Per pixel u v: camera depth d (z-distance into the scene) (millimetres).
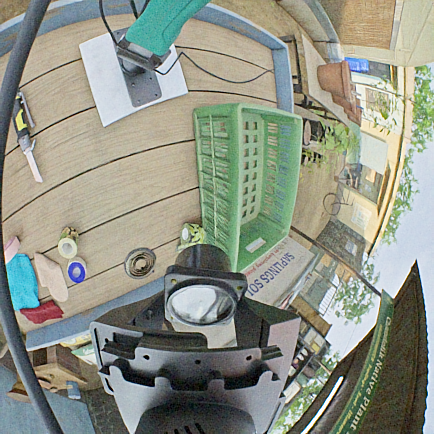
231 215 373
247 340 91
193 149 418
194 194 480
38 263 277
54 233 301
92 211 343
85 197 321
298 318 67
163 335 64
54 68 144
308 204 3067
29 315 292
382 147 2181
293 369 1870
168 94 304
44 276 295
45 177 244
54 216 288
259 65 381
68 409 1035
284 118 389
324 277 3427
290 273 1657
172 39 117
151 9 66
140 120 317
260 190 617
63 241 281
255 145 509
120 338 65
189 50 277
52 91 171
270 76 423
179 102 341
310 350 2179
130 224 412
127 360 51
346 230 4822
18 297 249
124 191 370
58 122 224
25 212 234
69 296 378
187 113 364
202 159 412
